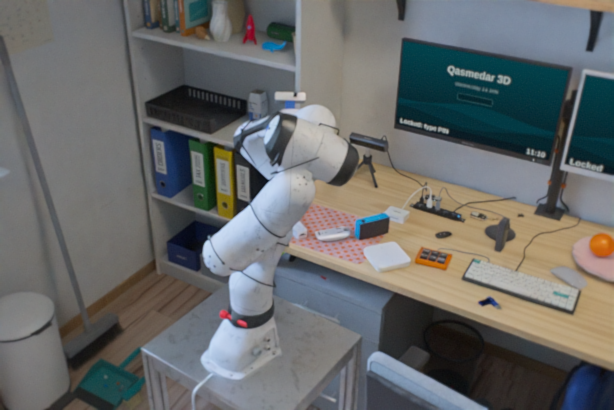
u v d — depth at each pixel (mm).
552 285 1927
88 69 2543
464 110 2194
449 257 2043
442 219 2267
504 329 1820
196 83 2936
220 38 2490
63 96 2475
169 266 3131
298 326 1903
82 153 2634
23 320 2289
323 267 2258
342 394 1971
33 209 2500
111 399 2522
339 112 2621
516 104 2094
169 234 3175
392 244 2093
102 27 2546
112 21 2581
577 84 2121
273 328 1772
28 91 2336
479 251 2106
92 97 2599
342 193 2410
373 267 2025
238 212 2746
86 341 2649
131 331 2854
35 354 2324
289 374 1741
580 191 2269
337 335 1873
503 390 2594
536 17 2097
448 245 2133
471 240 2159
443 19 2255
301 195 1434
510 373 2673
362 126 2611
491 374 2667
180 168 2939
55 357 2412
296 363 1776
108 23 2566
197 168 2758
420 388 1308
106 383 2592
